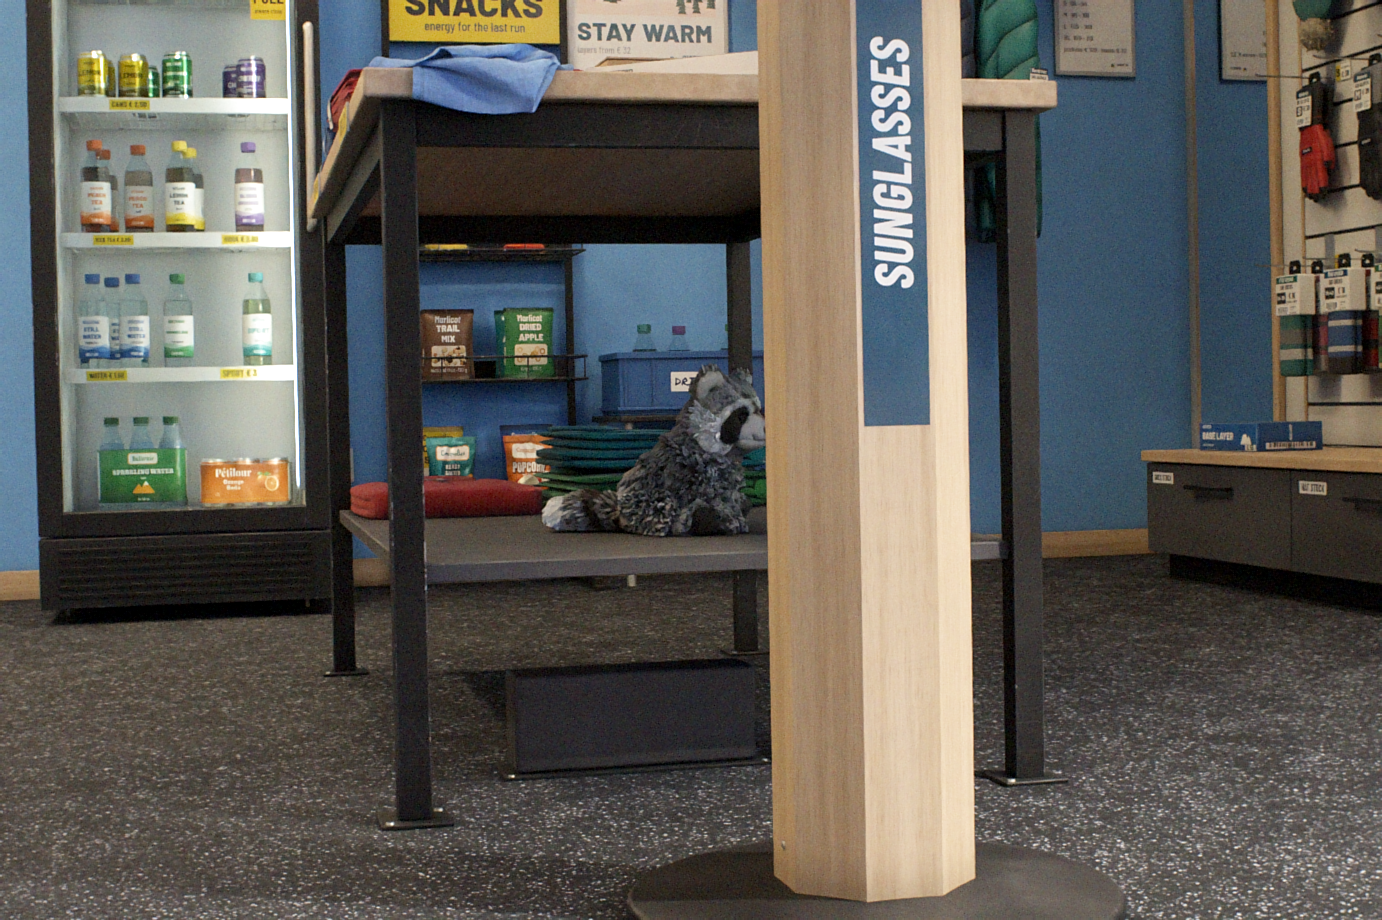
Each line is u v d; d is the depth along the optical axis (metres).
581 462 2.951
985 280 5.149
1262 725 2.504
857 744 1.563
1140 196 5.249
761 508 2.967
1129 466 5.256
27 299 4.588
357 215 2.722
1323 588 3.959
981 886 1.607
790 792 1.605
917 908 1.546
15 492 4.590
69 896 1.734
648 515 2.393
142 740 2.571
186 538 4.059
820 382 1.570
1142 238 5.253
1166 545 4.503
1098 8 5.195
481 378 4.807
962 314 1.616
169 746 2.521
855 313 1.552
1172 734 2.455
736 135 2.087
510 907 1.674
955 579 1.601
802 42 1.569
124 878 1.800
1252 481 4.114
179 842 1.950
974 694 2.831
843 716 1.569
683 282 4.959
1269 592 4.168
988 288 5.151
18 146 4.576
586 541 2.320
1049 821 1.968
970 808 1.626
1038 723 2.175
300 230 4.102
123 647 3.614
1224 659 3.138
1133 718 2.585
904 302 1.560
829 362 1.565
